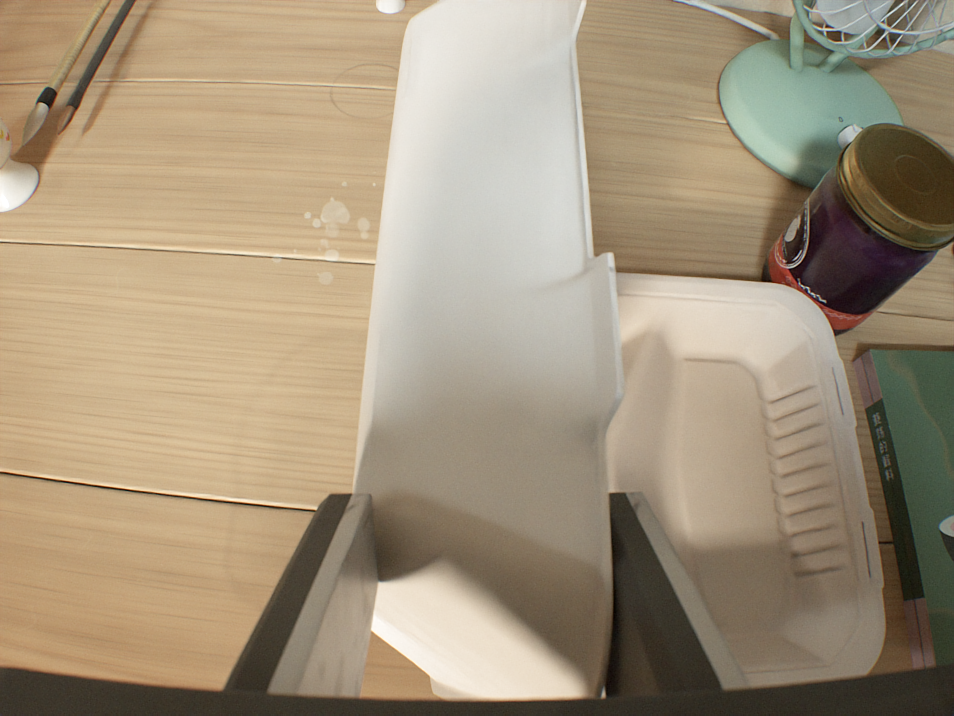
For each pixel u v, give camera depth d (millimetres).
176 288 407
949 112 529
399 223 143
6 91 478
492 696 145
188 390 378
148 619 322
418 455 118
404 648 196
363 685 316
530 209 130
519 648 103
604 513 95
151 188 440
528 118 140
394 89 492
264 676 65
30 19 519
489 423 114
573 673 97
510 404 114
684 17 551
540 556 101
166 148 456
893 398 379
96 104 473
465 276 130
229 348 391
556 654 99
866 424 393
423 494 114
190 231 426
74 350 384
